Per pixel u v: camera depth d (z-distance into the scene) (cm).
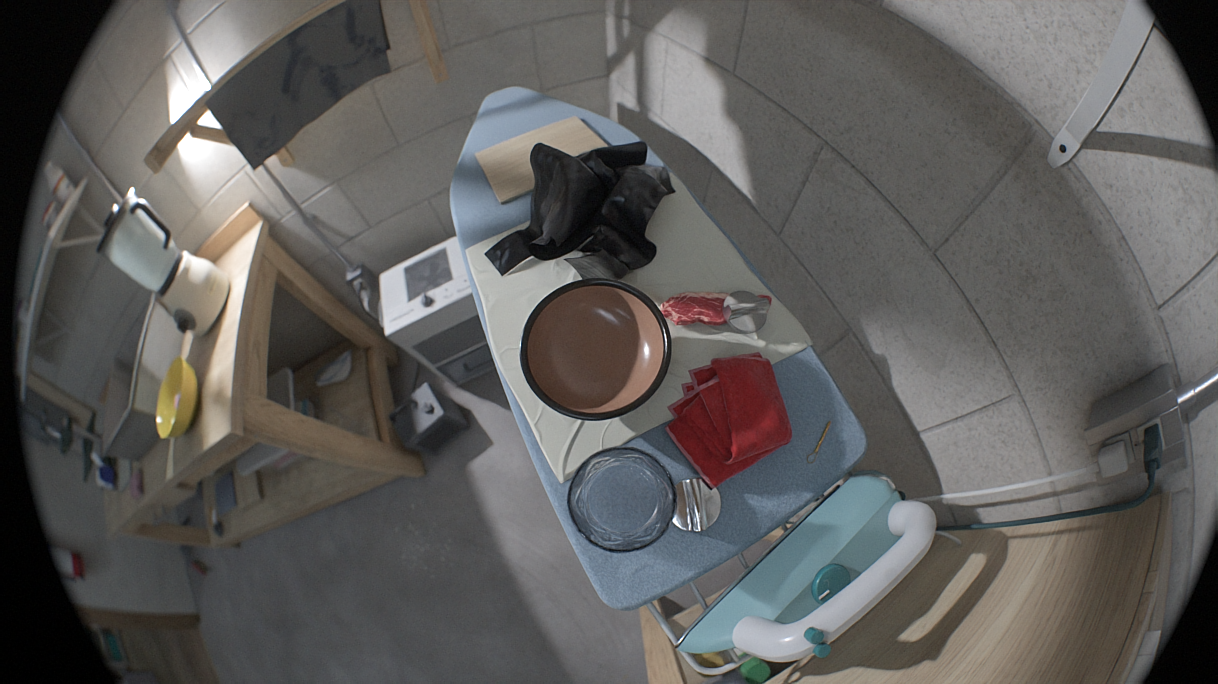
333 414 98.9
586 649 88.4
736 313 38.7
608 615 94.4
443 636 86.2
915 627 22.6
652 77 64.7
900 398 42.6
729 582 99.1
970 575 22.7
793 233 52.1
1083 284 12.7
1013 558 18.4
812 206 45.5
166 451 28.6
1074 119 7.3
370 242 88.3
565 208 37.1
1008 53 10.4
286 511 80.9
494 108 63.5
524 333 33.2
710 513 31.7
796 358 39.4
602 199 43.5
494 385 128.3
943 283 30.0
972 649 13.1
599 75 81.1
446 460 115.4
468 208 49.5
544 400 30.7
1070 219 12.3
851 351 50.1
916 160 26.7
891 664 19.8
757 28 35.0
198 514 83.0
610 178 43.2
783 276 59.5
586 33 67.9
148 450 26.6
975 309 26.7
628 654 87.9
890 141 28.6
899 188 30.7
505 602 94.7
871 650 24.3
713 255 45.5
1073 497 14.4
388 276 91.2
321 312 85.6
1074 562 9.3
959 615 18.7
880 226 35.8
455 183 52.3
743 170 55.9
